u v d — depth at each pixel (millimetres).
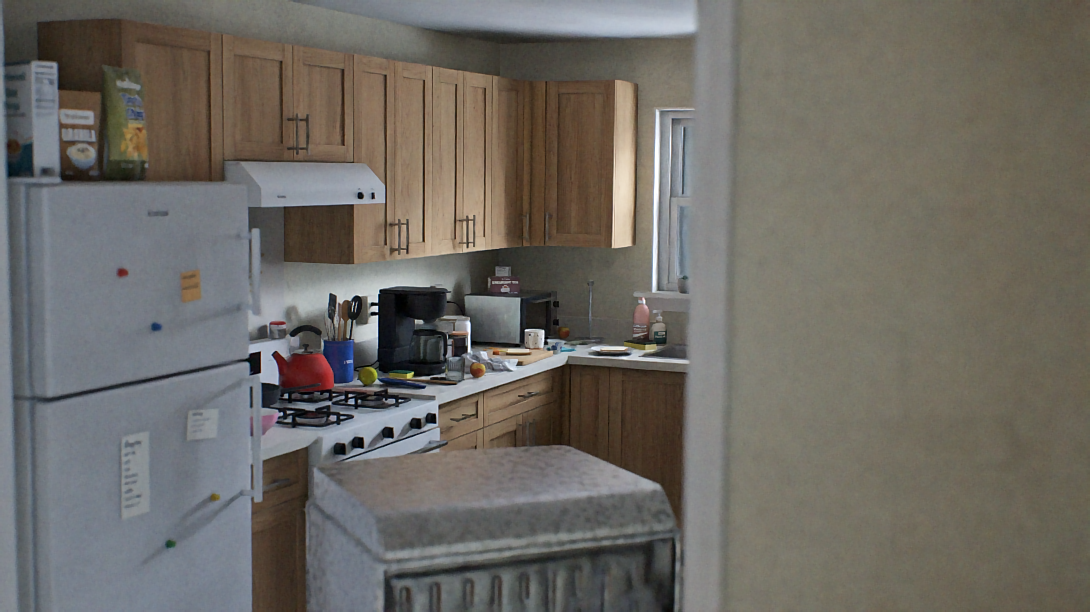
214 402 3616
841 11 1868
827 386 1918
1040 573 1825
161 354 3411
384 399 4965
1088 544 1798
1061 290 1785
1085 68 1752
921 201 1847
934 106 1830
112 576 3287
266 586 4127
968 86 1810
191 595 3566
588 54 6614
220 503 3660
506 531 3099
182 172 4154
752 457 1970
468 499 3159
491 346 6360
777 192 1924
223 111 4311
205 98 4237
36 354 3076
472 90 5882
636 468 6040
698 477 1995
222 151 4315
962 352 1841
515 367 5653
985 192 1813
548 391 6013
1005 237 1807
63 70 3964
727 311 1953
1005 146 1798
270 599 4149
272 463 4113
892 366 1875
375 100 5157
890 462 1892
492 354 5919
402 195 5363
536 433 5915
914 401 1872
